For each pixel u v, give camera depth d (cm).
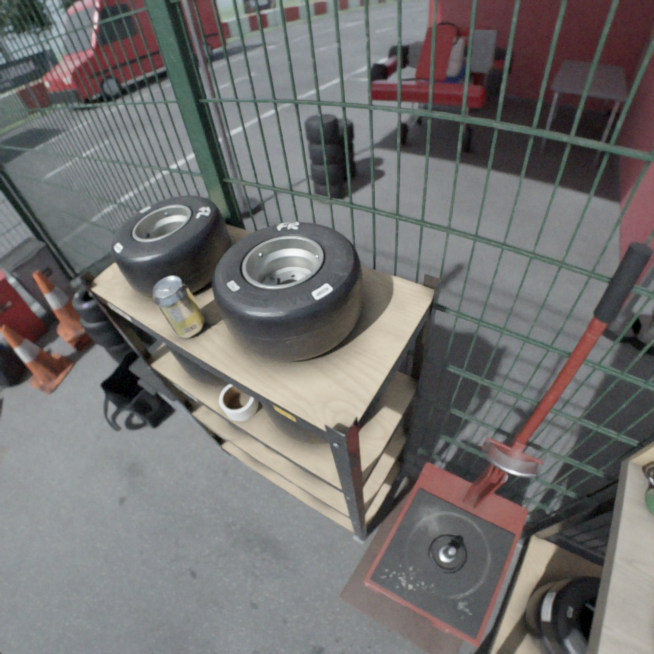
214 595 127.5
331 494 109.0
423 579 90.3
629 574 54.4
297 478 113.6
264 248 62.9
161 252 65.5
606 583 55.1
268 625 119.1
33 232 241.0
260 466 151.3
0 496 159.8
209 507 152.7
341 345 62.5
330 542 138.9
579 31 378.4
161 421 184.9
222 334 67.2
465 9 429.4
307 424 55.1
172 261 66.6
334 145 271.8
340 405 55.0
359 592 123.4
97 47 739.7
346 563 132.7
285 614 121.5
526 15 397.0
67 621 121.2
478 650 106.3
